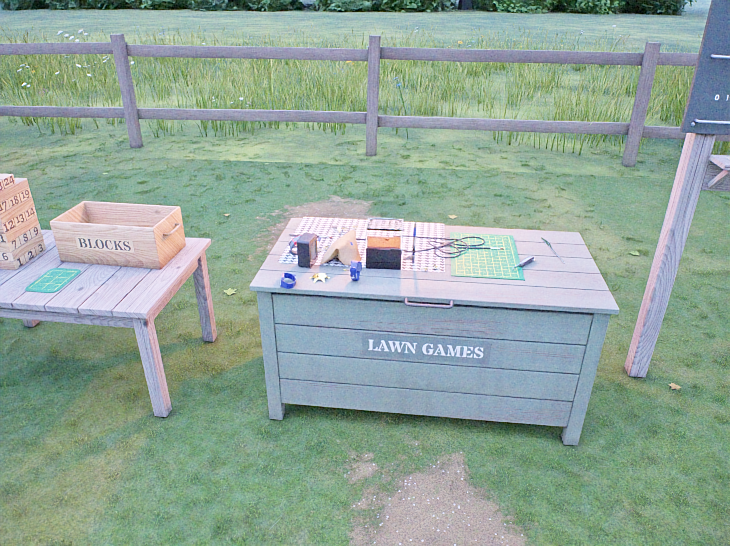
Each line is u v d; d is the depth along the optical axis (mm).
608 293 1764
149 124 5889
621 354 2459
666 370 2357
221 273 3124
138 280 2042
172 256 2200
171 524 1685
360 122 5135
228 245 3448
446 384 1919
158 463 1900
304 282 1823
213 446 1972
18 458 1908
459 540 1638
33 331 2604
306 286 1800
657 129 4834
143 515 1712
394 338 1856
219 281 3042
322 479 1845
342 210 3957
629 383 2282
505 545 1623
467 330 1807
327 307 1833
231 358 2430
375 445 1981
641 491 1795
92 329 2623
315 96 6466
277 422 2082
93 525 1676
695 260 3285
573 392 1870
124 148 5359
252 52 4963
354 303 1813
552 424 1944
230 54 4993
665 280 2095
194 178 4591
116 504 1747
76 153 5224
